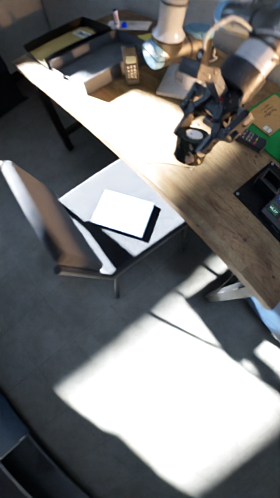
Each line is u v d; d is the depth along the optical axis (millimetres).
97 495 1050
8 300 1314
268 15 207
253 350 1197
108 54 725
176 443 1112
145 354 1224
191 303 1266
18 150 1536
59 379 1212
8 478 755
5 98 1518
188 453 1095
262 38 225
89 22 754
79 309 1286
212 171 597
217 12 262
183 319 1252
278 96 650
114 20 740
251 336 1213
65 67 721
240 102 287
